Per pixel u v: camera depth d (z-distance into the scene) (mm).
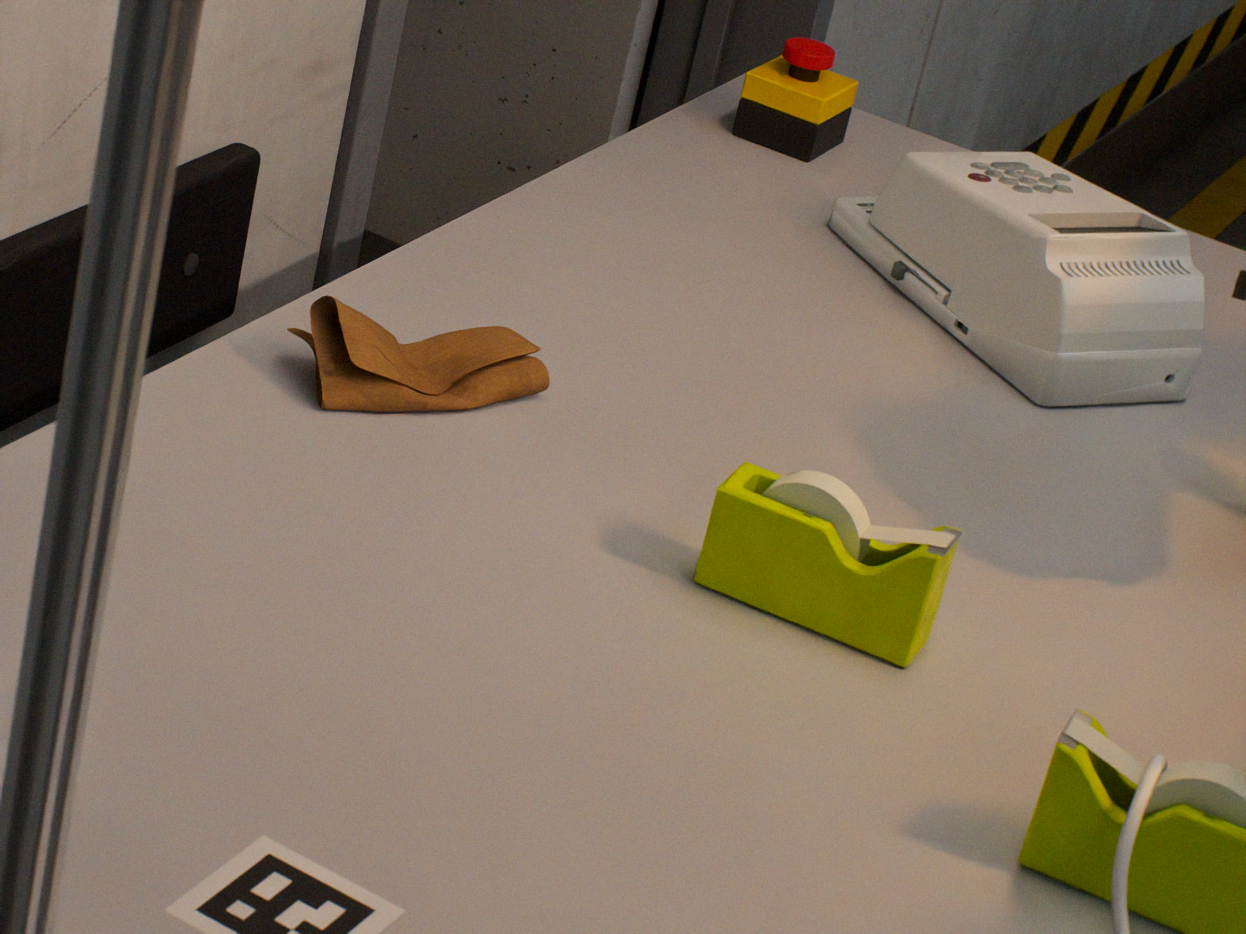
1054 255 1949
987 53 3770
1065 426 1936
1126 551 1789
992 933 1405
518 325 1929
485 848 1395
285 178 2259
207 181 2099
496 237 2053
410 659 1535
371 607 1575
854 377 1947
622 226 2111
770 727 1537
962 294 2024
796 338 1988
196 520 1626
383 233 3440
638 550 1683
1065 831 1442
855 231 2137
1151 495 1865
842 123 2324
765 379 1920
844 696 1578
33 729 1061
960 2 3588
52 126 1951
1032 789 1527
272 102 2197
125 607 1532
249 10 2117
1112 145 4744
